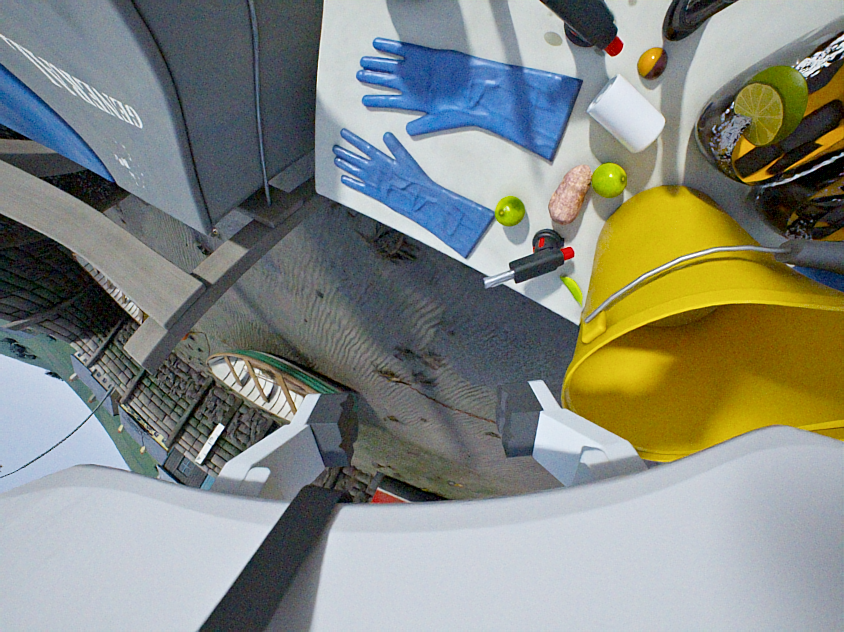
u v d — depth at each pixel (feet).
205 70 0.837
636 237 0.824
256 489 0.180
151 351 1.180
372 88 1.113
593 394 1.098
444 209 1.448
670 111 0.731
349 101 1.192
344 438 0.278
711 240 0.588
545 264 1.238
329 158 1.480
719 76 0.609
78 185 2.814
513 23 0.740
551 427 0.241
